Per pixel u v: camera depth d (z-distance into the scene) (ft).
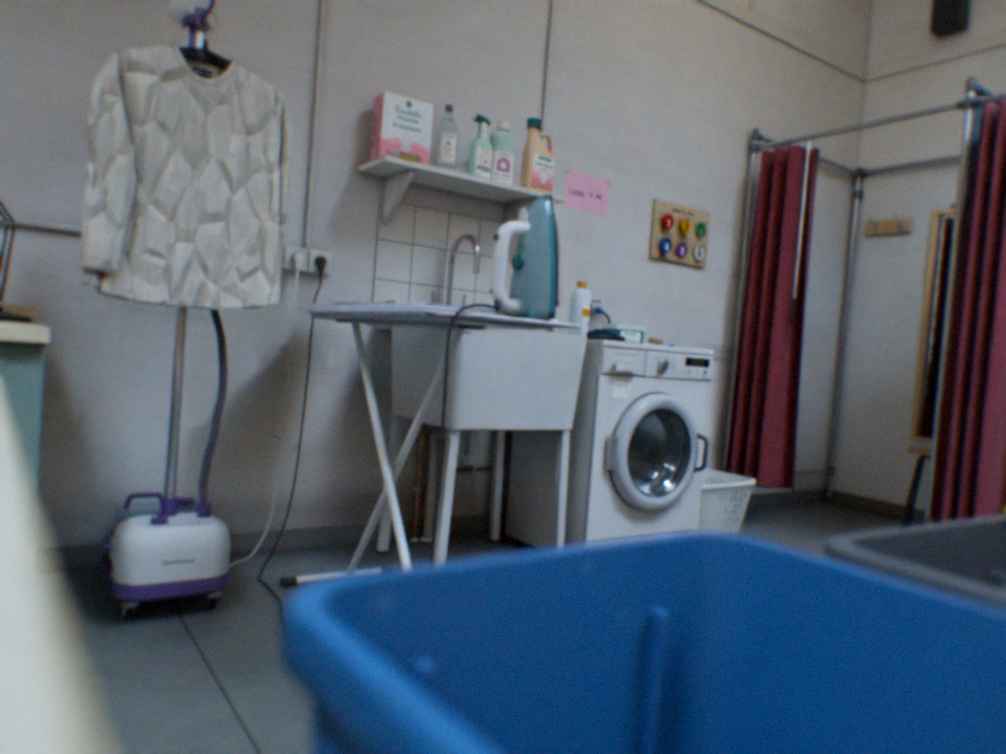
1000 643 1.399
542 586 1.568
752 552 1.837
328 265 8.655
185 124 6.359
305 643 1.096
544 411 8.342
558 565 1.594
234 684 5.368
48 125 7.122
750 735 1.804
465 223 9.778
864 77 14.656
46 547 7.341
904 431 13.767
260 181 6.753
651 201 11.690
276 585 7.523
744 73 12.713
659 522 9.415
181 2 6.727
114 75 6.026
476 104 9.774
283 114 6.841
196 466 8.110
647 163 11.584
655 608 1.776
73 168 7.263
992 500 9.382
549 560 1.579
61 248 7.254
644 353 9.034
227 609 6.782
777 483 12.067
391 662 1.357
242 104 6.607
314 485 8.888
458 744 0.801
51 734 0.300
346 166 8.829
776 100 13.247
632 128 11.355
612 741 1.711
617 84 11.122
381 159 8.353
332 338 8.884
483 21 9.744
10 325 5.017
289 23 8.334
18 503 0.655
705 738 1.858
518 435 9.966
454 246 9.415
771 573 1.794
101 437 7.568
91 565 7.570
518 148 10.198
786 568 1.764
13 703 0.321
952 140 13.303
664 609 1.801
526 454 9.794
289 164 6.851
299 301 8.625
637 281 11.643
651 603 1.772
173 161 6.311
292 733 4.773
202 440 8.126
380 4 8.925
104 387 7.551
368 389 7.117
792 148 11.882
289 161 6.853
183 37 7.733
